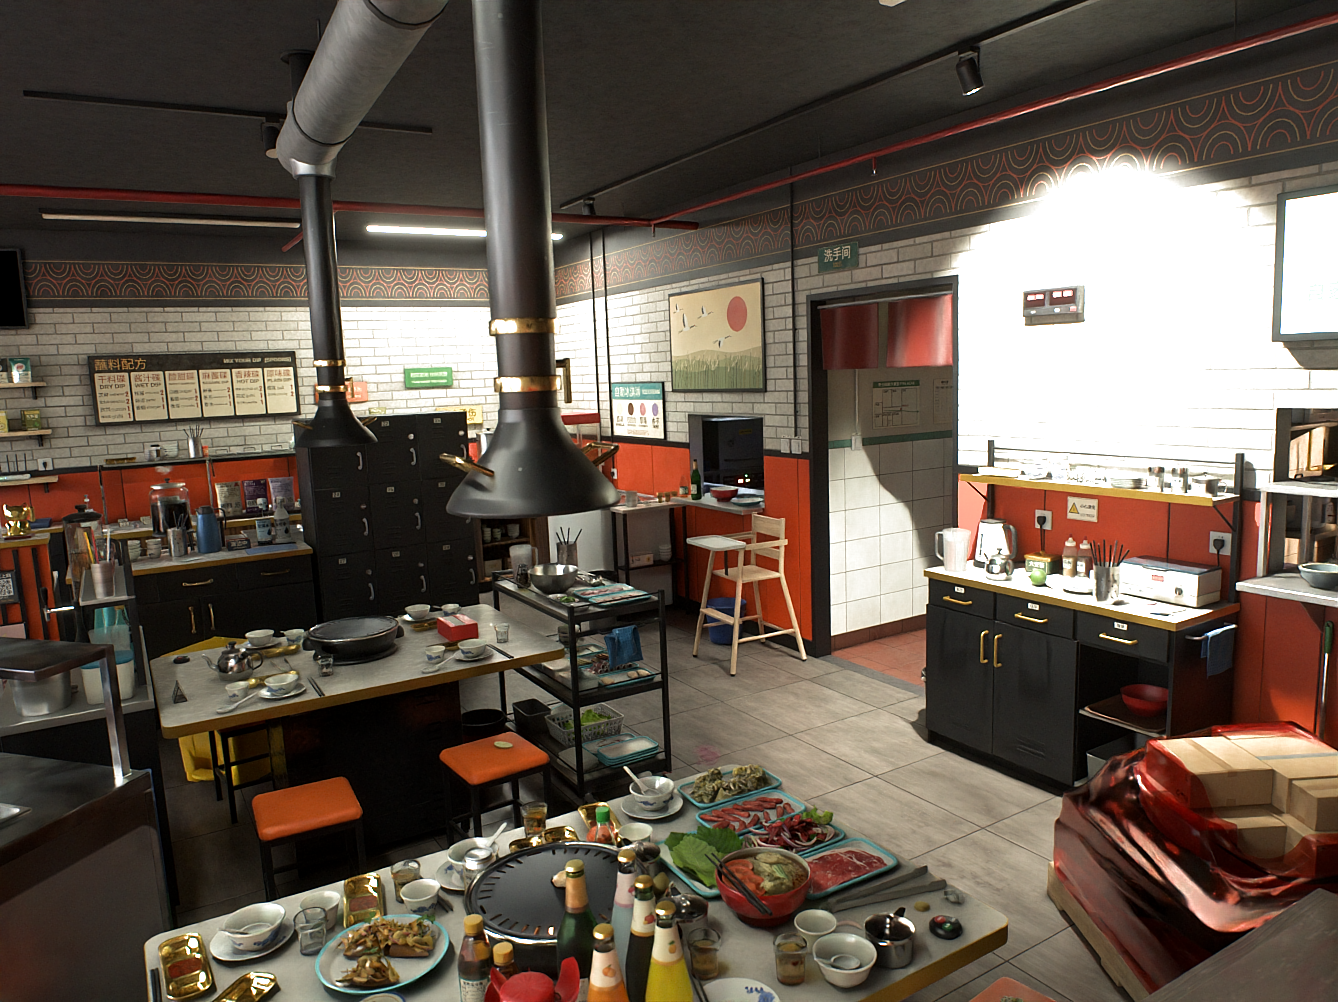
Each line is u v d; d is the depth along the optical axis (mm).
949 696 4292
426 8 1971
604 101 4070
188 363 7084
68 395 6713
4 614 4754
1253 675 3549
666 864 1973
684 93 3996
